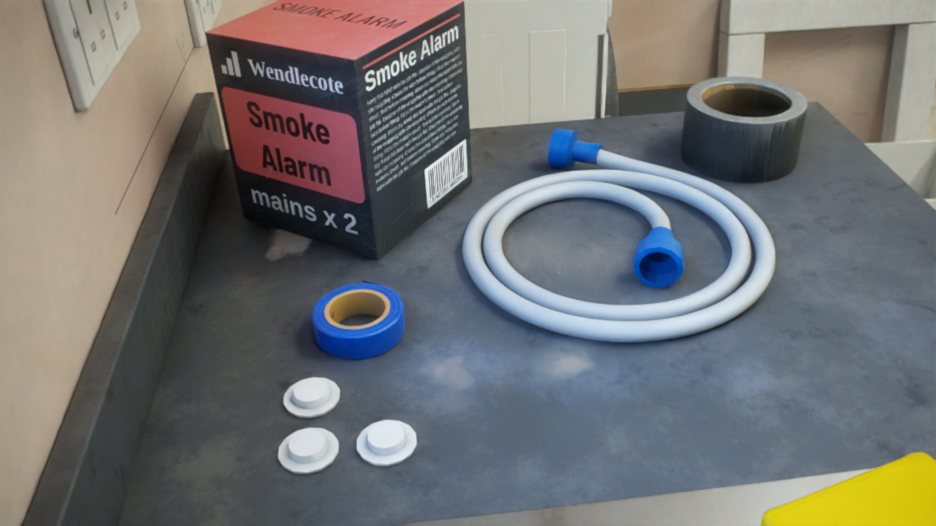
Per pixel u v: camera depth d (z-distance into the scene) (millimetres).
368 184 618
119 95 582
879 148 2239
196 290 633
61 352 449
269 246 679
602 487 463
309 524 450
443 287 623
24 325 408
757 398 514
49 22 468
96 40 515
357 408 522
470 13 1546
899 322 567
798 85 2388
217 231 702
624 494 458
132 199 591
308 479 476
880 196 704
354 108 587
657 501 450
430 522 445
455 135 704
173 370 558
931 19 2224
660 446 486
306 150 634
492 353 560
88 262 499
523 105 1656
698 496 451
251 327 593
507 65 1608
